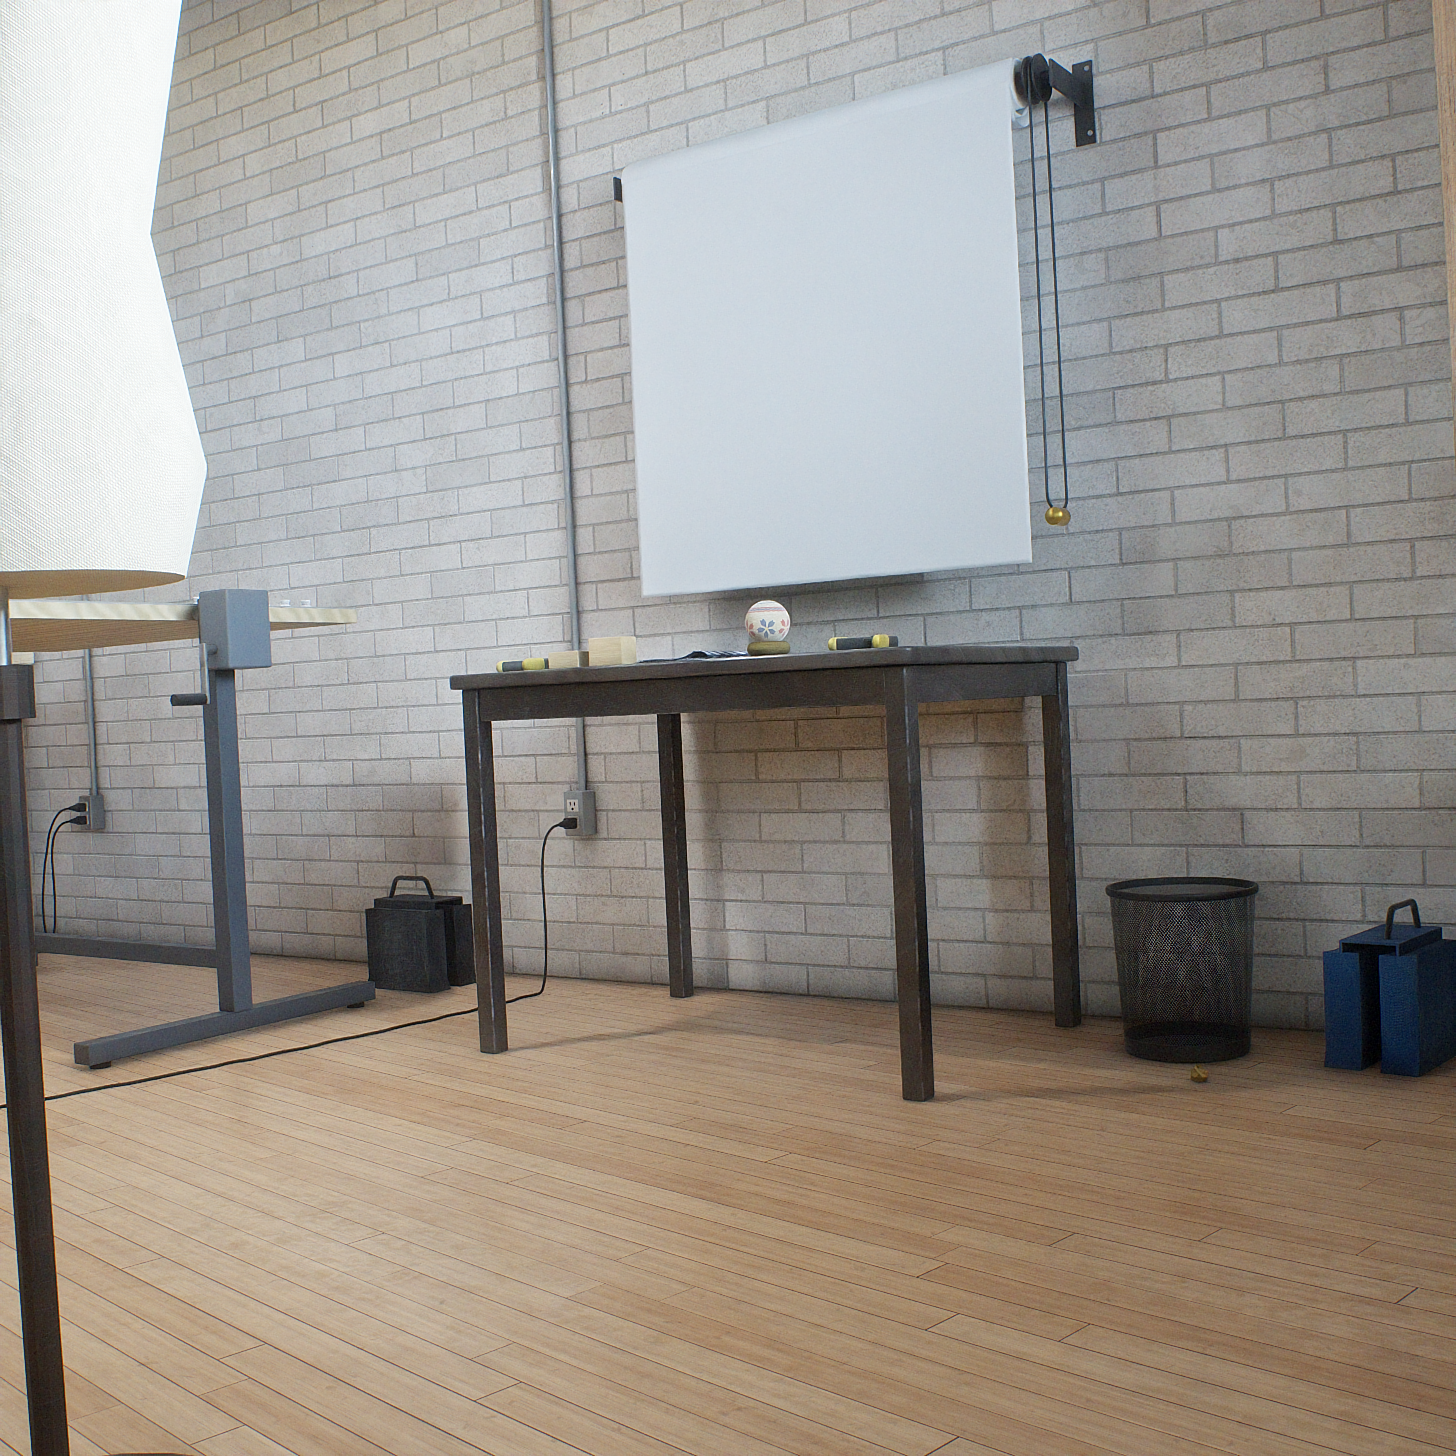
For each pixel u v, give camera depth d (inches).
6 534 43.41
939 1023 125.81
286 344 173.28
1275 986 117.60
